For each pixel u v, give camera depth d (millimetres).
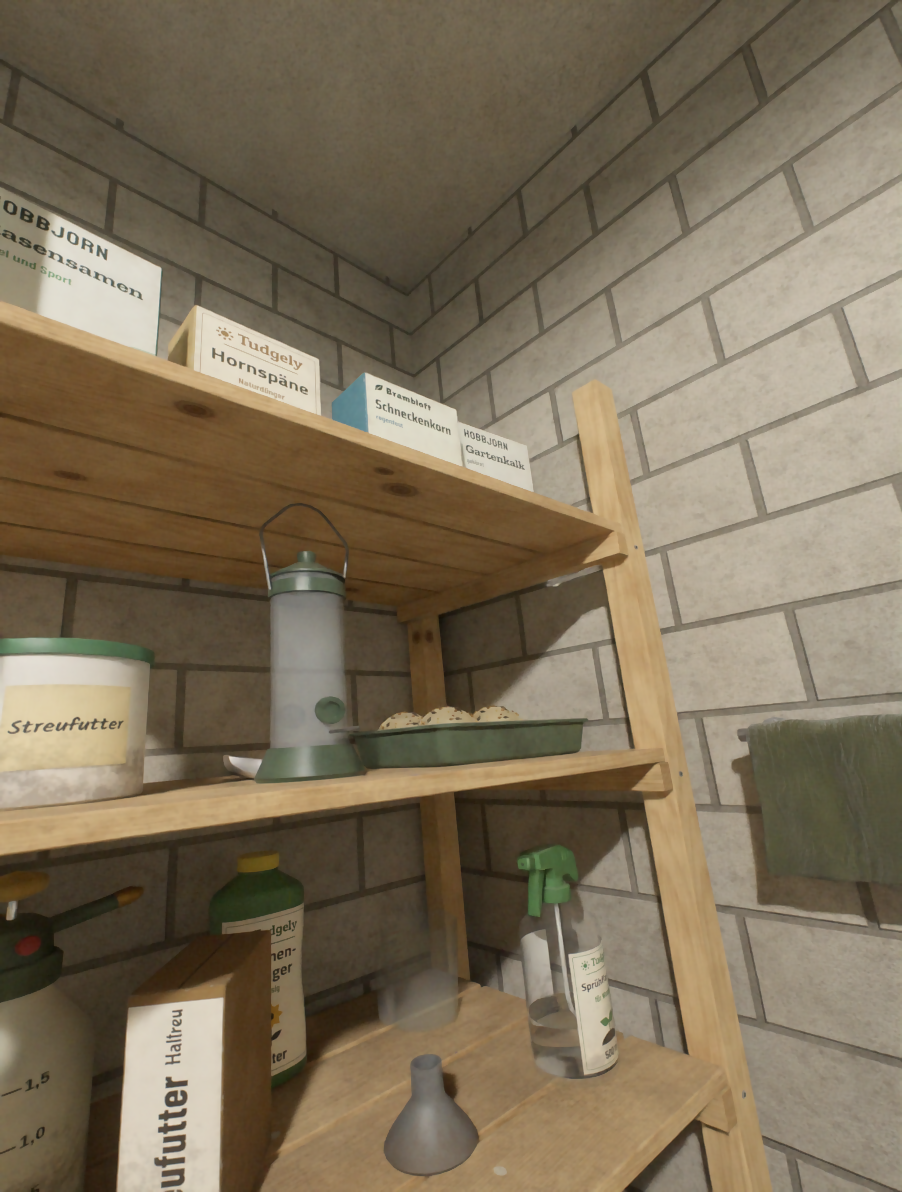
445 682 1017
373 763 593
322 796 358
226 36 814
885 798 481
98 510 545
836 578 600
